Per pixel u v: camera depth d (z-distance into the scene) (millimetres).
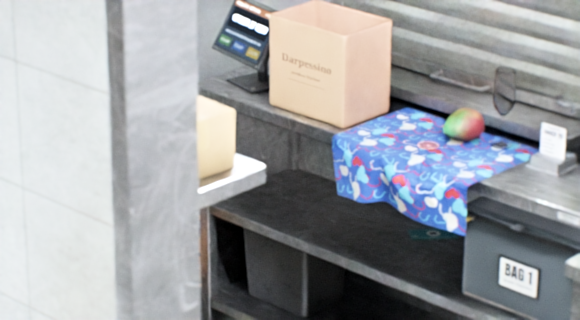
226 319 5608
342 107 4694
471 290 4575
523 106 4716
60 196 2479
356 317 5180
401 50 5016
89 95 2364
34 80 2447
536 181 4357
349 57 4646
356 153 4574
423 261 4802
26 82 2462
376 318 5173
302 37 4732
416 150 4557
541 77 4670
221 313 5648
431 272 4735
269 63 5244
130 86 2294
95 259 2459
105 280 2456
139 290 2413
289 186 5315
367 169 4543
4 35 2469
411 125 4731
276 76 4848
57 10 2363
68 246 2499
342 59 4642
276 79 4851
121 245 2392
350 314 5199
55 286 2552
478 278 4545
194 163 2425
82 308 2517
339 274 5230
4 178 2570
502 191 4318
